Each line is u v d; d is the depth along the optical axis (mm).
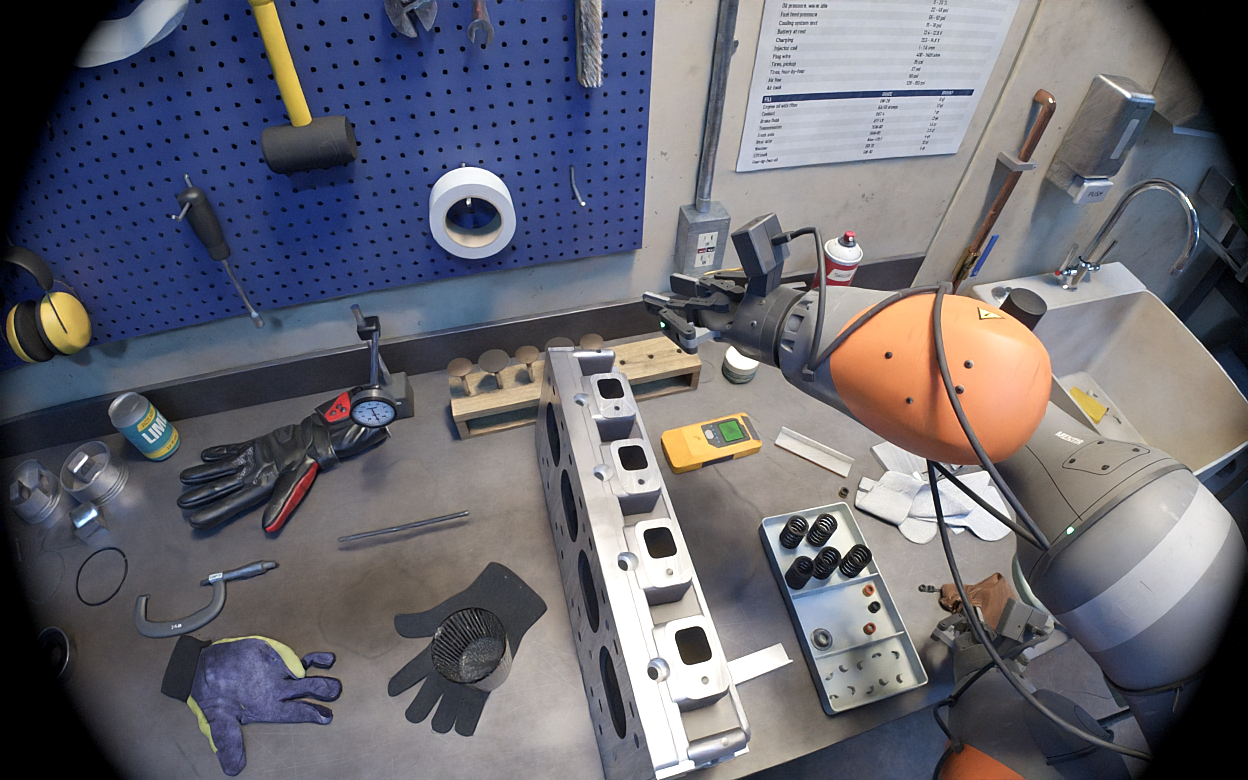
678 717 496
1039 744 419
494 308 983
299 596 749
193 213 648
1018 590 774
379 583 768
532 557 800
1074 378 1519
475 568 787
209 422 928
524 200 811
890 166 969
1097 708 1431
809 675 707
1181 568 276
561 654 718
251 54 564
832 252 964
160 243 693
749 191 935
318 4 549
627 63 697
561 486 745
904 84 841
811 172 937
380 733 647
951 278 1274
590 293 1016
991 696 513
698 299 559
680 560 600
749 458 916
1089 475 343
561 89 701
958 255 1215
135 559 763
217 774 596
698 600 624
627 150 793
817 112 845
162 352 850
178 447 893
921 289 419
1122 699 625
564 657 716
